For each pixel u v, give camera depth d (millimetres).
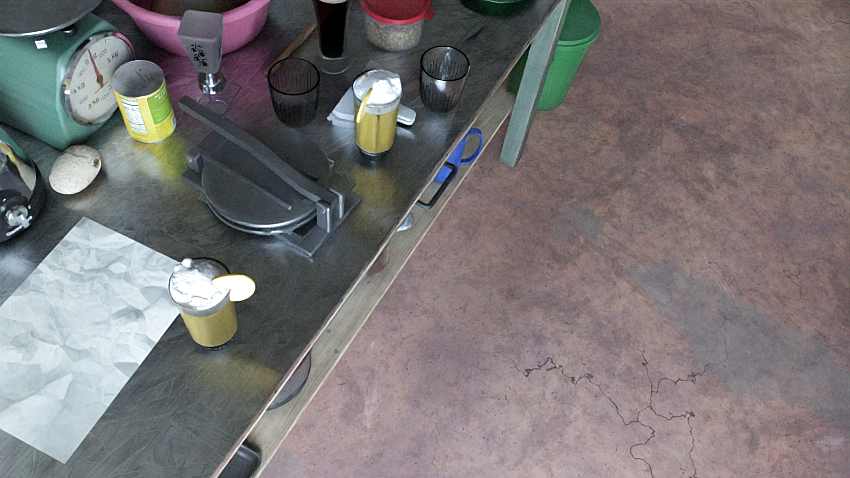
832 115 2581
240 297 917
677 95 2561
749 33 2773
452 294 2059
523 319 2038
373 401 1874
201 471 917
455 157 1862
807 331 2103
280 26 1346
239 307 1040
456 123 1261
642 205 2290
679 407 1943
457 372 1937
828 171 2439
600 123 2457
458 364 1949
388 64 1321
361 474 1774
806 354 2063
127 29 1306
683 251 2212
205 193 1092
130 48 1148
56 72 1046
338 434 1821
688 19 2784
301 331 1029
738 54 2703
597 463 1843
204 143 1134
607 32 2701
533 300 2073
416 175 1194
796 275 2204
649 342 2037
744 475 1861
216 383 978
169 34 1219
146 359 987
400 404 1876
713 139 2466
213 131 1148
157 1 1319
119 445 924
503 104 2119
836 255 2257
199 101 1164
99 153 1158
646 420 1916
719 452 1887
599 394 1942
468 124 1274
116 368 976
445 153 1225
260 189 1092
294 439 1804
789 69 2686
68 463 907
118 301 1027
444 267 2103
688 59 2665
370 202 1157
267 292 1057
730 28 2778
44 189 1092
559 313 2059
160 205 1118
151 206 1115
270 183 1108
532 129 2415
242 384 981
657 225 2254
